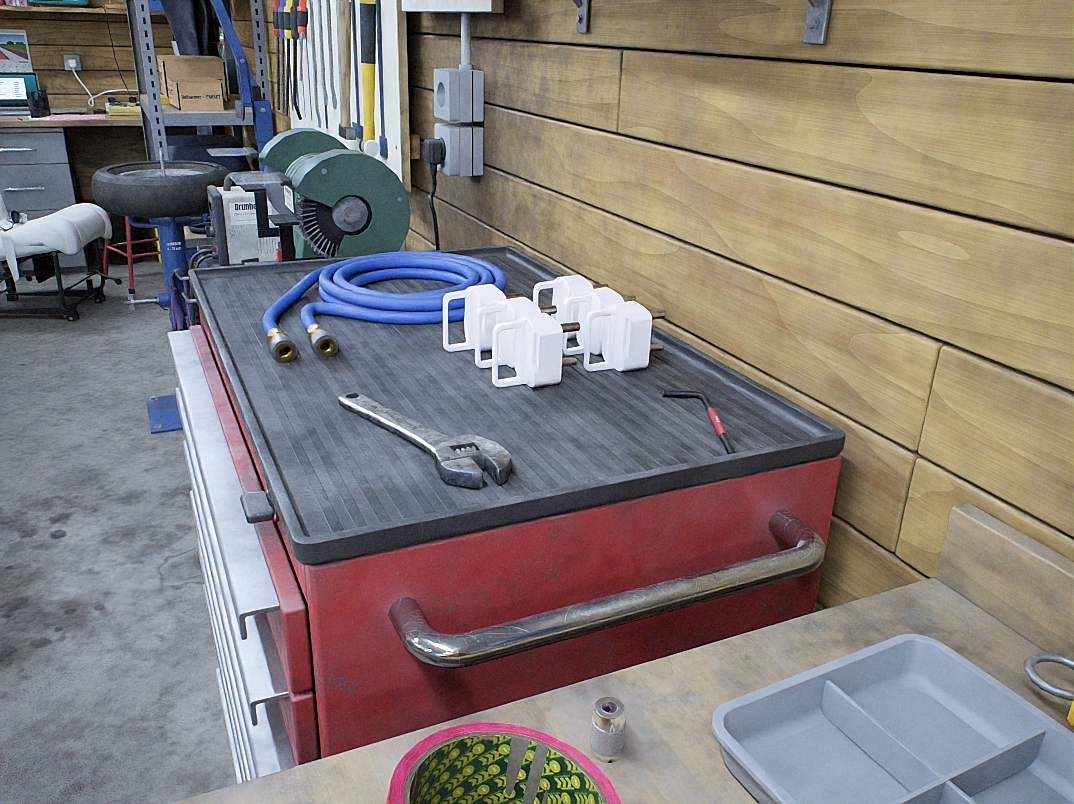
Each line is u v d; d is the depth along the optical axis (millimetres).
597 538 658
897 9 668
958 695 544
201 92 3066
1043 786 490
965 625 626
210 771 1612
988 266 629
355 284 1089
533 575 645
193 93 3055
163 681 1825
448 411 776
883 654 553
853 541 792
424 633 569
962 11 619
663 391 815
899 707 544
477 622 639
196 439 838
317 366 866
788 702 521
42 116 4394
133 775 1599
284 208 1532
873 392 744
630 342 855
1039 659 558
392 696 632
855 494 781
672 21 927
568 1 1119
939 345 681
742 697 507
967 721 534
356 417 758
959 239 648
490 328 899
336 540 561
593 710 537
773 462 701
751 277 868
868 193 732
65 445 2796
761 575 653
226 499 736
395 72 1651
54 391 3187
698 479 674
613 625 607
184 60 3320
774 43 793
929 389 694
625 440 733
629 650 718
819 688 531
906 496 732
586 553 659
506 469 650
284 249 1318
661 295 1020
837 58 729
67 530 2342
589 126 1122
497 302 892
